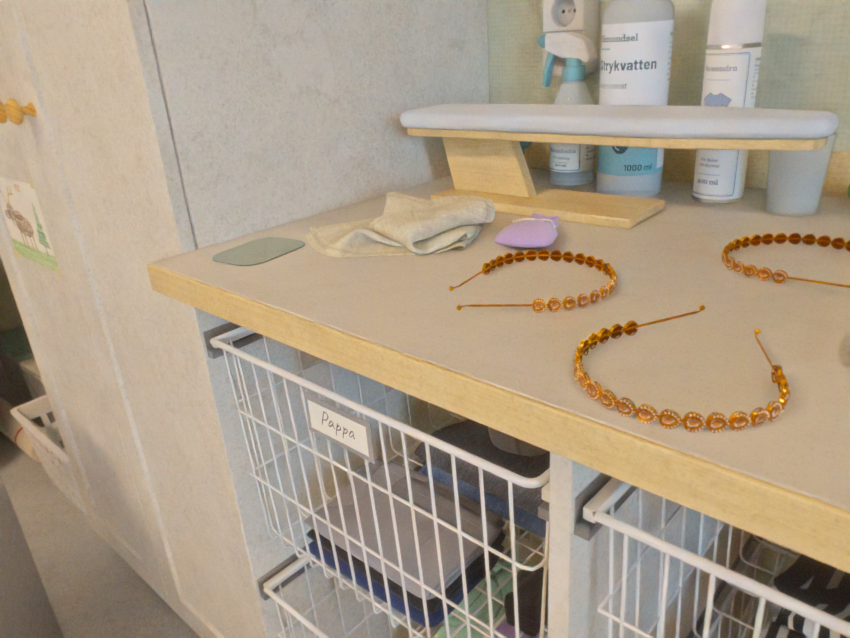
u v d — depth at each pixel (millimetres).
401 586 717
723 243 652
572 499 454
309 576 997
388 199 767
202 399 850
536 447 845
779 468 326
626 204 768
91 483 1435
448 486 916
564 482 452
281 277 646
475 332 498
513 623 709
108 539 1470
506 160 833
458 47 1008
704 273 579
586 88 973
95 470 1374
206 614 1184
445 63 995
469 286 588
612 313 513
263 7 755
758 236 636
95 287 998
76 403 1299
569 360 446
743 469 327
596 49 938
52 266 1109
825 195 792
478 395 429
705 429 361
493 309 536
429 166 1019
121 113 752
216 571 1067
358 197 926
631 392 402
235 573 986
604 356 448
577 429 382
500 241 668
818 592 655
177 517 1109
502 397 415
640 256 632
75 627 1407
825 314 486
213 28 717
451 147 882
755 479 319
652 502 582
